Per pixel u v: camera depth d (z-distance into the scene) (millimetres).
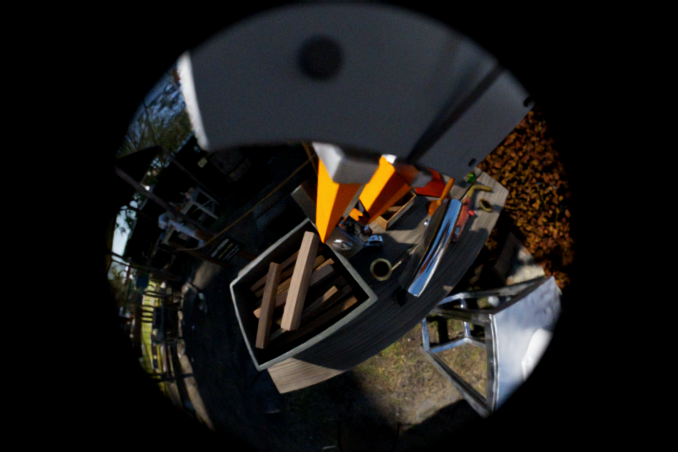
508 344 118
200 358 921
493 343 149
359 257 279
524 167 341
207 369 832
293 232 240
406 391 539
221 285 1425
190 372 787
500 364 103
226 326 1120
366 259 273
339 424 461
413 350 700
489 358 142
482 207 233
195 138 1420
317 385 704
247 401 623
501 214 578
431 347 605
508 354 104
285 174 2177
